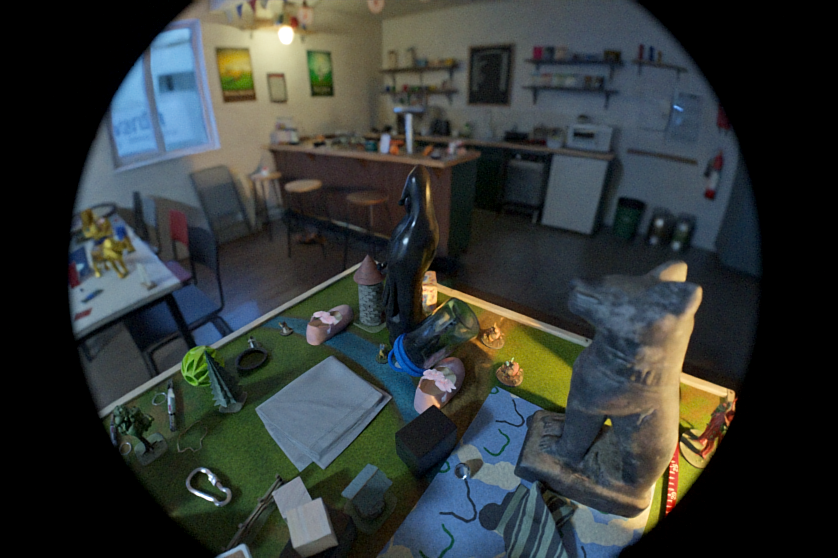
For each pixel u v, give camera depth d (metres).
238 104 3.164
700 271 2.664
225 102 3.043
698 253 3.013
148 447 0.392
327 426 0.453
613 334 0.270
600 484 0.332
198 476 0.377
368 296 0.636
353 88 4.375
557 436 0.393
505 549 0.302
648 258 2.906
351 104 4.440
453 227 2.627
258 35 3.059
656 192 3.254
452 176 2.363
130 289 1.102
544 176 3.501
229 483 0.374
